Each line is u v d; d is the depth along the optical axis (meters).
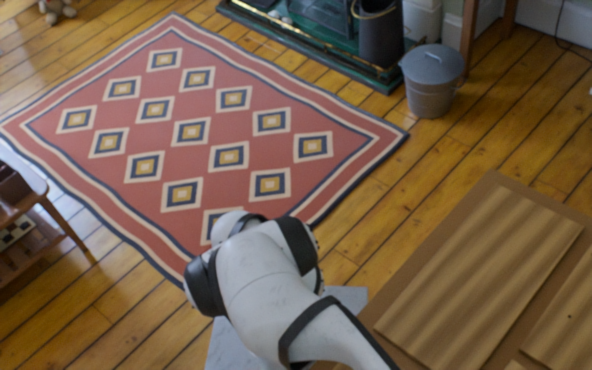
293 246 0.915
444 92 2.624
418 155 2.646
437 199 2.487
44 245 2.382
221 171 2.710
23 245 2.587
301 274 0.941
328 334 0.738
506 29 2.998
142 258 2.474
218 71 3.146
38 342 2.291
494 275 1.396
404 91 2.905
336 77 3.025
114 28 3.498
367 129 2.767
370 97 2.907
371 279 2.290
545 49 2.969
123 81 3.181
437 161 2.612
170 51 3.295
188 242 2.486
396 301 1.383
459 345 1.303
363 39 2.882
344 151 2.699
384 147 2.687
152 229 2.550
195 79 3.127
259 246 0.817
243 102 2.977
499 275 1.395
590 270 1.379
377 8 2.931
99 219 2.617
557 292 1.374
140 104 3.054
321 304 0.757
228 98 3.008
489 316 1.336
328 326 0.739
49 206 2.287
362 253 2.366
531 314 1.348
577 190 2.436
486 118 2.734
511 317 1.329
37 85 3.250
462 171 2.562
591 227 1.468
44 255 2.541
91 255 2.513
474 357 1.283
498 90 2.835
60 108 3.101
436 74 2.580
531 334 1.301
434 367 1.279
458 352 1.294
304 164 2.679
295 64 3.124
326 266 2.348
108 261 2.484
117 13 3.587
